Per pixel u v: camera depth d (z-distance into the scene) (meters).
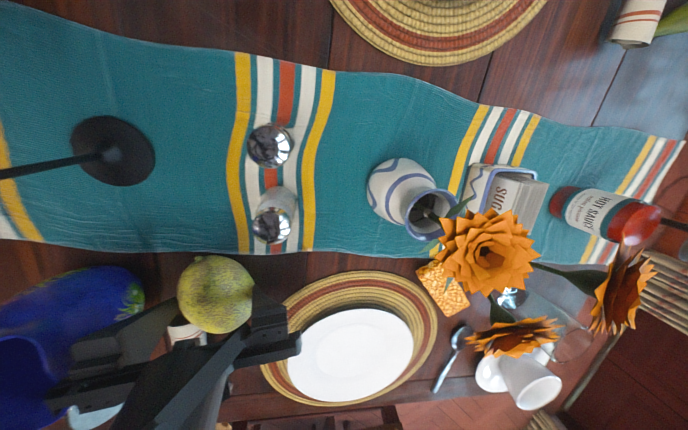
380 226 0.316
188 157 0.247
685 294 1.395
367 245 0.322
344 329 0.357
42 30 0.194
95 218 0.252
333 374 0.389
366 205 0.301
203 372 0.152
